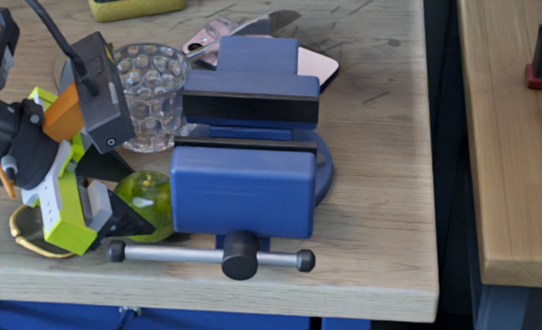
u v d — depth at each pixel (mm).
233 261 1016
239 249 1016
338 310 1105
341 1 1396
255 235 1039
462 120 1730
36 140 1034
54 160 1042
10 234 1127
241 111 1073
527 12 1386
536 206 1164
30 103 1036
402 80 1296
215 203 1019
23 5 1380
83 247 1008
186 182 1006
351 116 1253
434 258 1115
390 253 1118
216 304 1108
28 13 1369
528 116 1258
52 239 996
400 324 2089
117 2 1348
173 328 1215
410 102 1270
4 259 1105
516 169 1201
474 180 1218
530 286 1137
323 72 1290
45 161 1038
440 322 2000
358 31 1356
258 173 1000
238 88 1075
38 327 1224
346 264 1107
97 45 1063
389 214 1153
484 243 1132
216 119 1088
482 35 1354
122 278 1095
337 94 1277
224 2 1390
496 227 1144
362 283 1091
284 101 1064
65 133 1043
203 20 1366
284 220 1026
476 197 1197
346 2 1394
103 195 1039
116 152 1132
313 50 1317
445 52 1671
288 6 1387
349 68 1309
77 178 1160
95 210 1025
